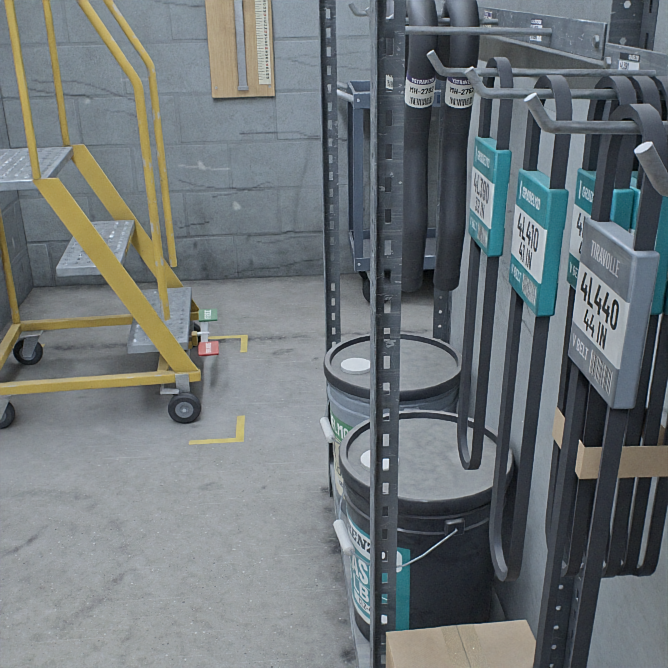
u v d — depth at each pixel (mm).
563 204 647
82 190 3570
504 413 798
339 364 1859
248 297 3558
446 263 1494
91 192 3576
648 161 348
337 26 3387
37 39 3321
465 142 1405
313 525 2073
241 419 2576
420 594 1450
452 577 1439
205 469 2318
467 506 1367
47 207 3587
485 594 1518
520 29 1094
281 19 3361
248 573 1910
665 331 704
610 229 543
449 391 1780
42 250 3658
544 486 1347
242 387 2778
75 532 2064
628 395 533
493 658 1118
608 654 1108
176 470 2316
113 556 1976
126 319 2963
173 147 3527
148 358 3004
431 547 1404
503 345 1553
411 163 1409
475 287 917
